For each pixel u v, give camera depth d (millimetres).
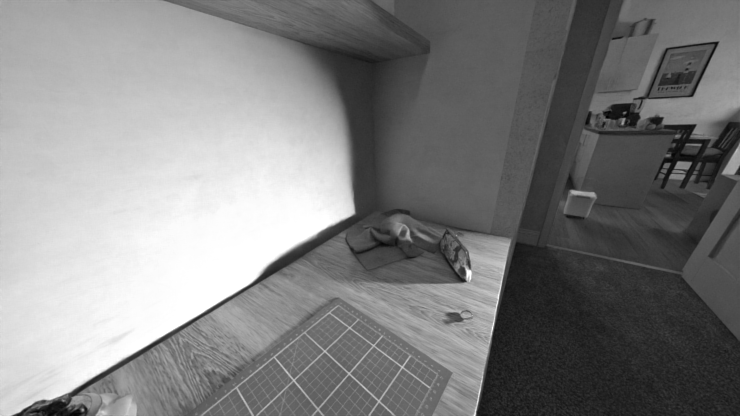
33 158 237
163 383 293
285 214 511
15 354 251
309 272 497
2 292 237
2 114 219
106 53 263
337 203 654
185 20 313
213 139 367
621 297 1479
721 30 3192
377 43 481
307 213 565
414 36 488
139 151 300
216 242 401
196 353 330
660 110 3721
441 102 595
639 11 3500
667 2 3343
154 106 303
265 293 440
